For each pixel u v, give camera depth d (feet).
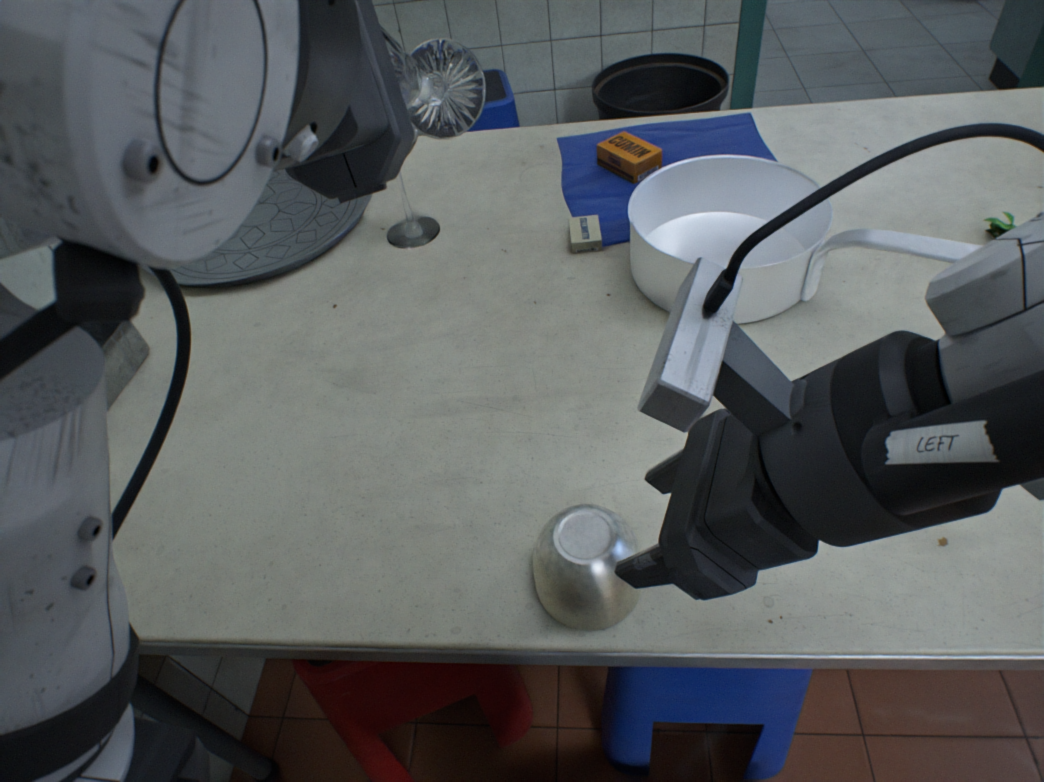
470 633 1.641
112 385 2.331
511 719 3.538
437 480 1.961
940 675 3.685
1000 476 0.743
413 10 6.434
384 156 0.927
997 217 2.448
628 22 6.394
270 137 0.432
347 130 0.796
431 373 2.260
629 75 6.373
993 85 7.880
